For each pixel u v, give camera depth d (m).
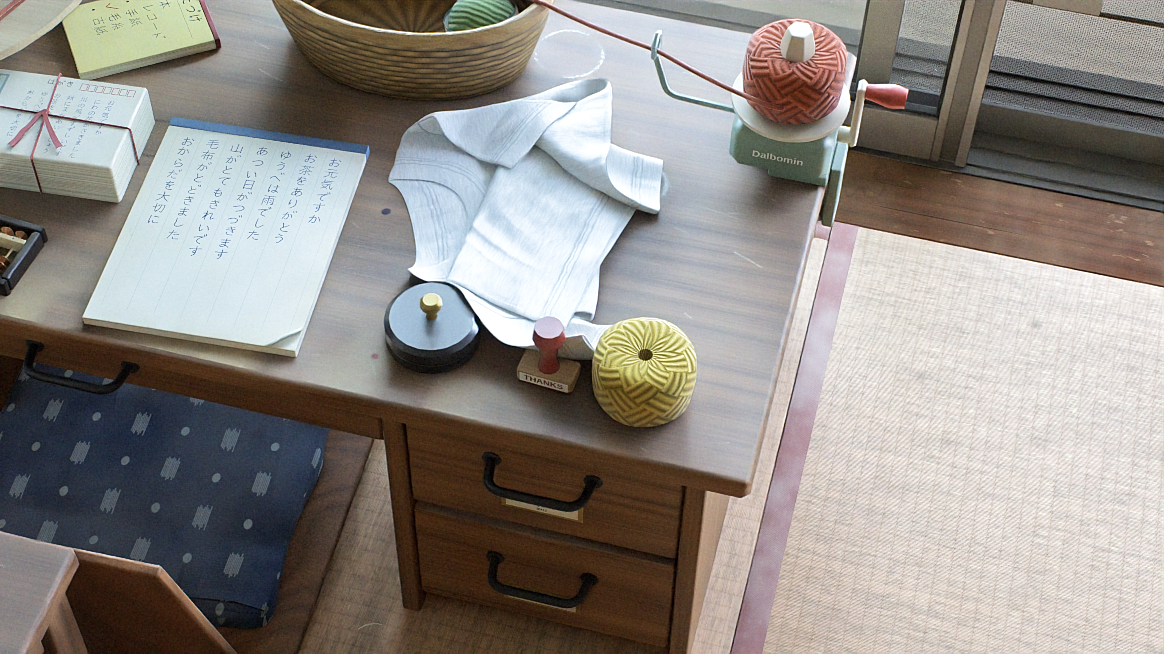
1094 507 1.857
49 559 1.268
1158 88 2.064
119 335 1.528
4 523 1.779
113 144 1.598
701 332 1.538
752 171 1.650
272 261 1.567
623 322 1.477
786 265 1.584
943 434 1.909
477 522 1.630
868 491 1.864
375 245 1.591
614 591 1.656
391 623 1.766
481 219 1.595
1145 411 1.930
